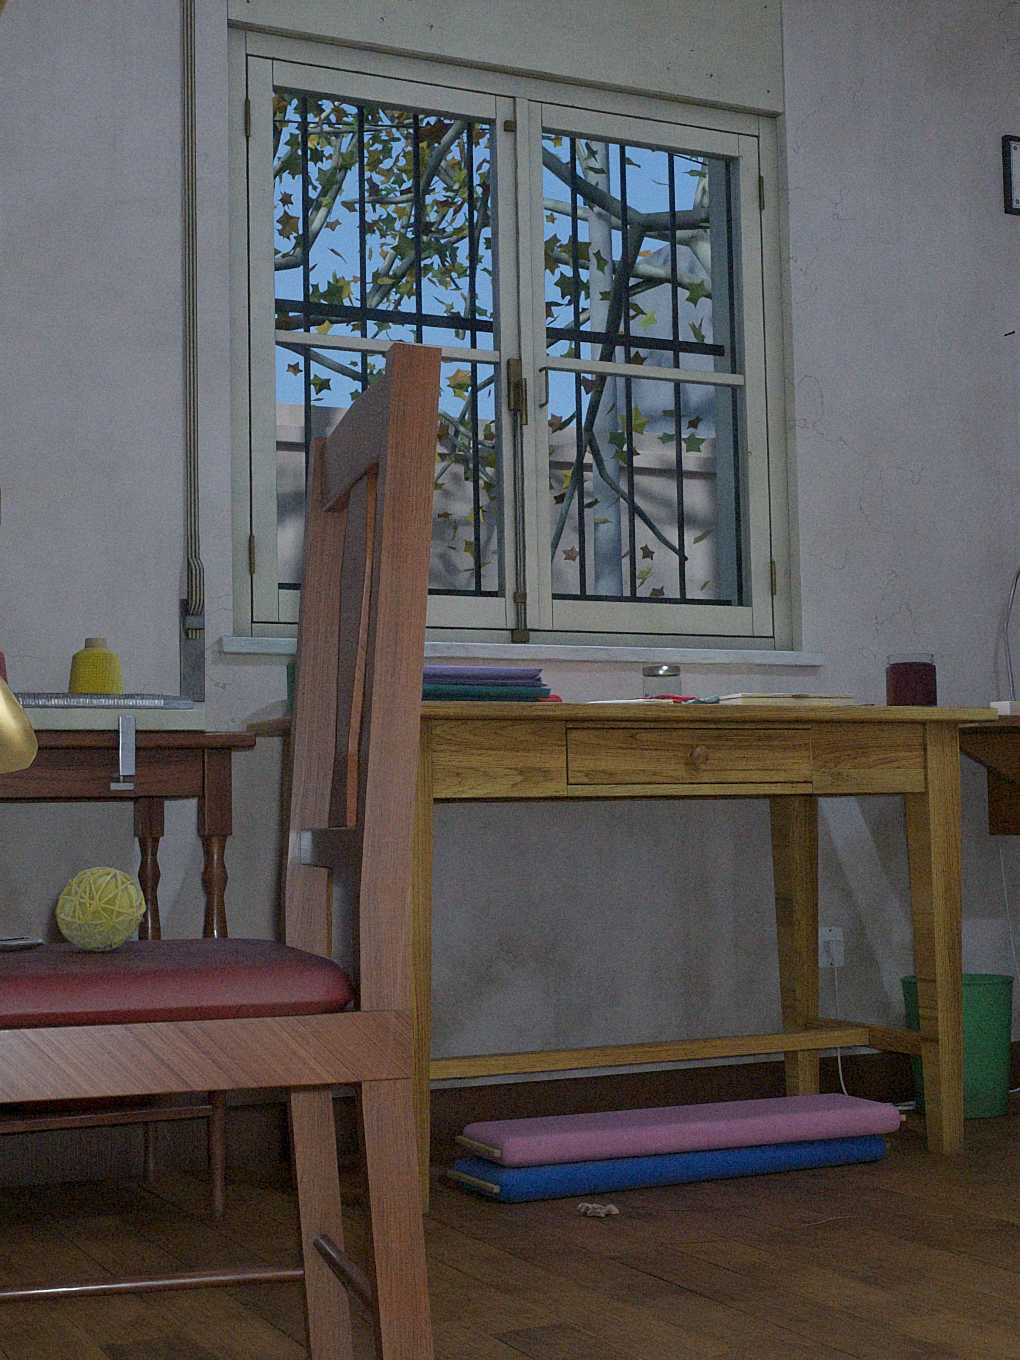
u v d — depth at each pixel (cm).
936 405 413.7
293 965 151.3
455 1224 279.7
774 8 404.0
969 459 416.4
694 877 378.9
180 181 344.6
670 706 306.2
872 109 412.5
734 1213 283.5
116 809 330.9
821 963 386.0
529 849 363.9
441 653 355.5
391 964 153.4
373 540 171.2
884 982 396.2
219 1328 223.2
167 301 341.8
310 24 358.3
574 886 367.4
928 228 416.5
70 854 326.9
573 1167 298.8
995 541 417.7
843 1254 255.0
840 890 393.4
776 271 402.8
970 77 424.8
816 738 324.6
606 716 301.3
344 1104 342.7
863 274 408.1
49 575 329.1
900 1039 342.4
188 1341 217.7
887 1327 217.8
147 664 335.2
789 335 400.3
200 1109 285.2
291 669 327.5
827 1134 317.5
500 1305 231.3
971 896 407.5
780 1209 285.8
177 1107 284.2
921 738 333.9
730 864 382.6
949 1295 231.7
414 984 289.8
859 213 408.9
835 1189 300.6
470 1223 280.2
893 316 410.6
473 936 357.6
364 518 172.6
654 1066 371.8
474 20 373.2
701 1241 264.8
